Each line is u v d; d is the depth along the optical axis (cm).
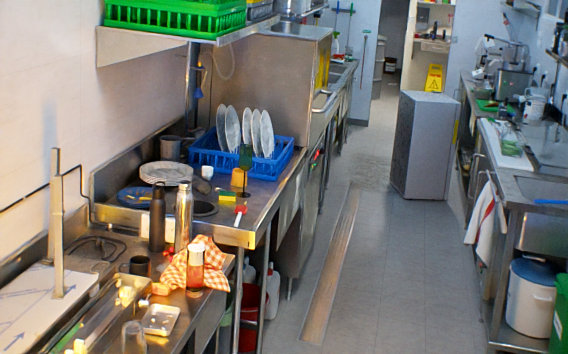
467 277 493.9
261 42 396.7
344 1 870.3
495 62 623.4
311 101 398.8
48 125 249.9
